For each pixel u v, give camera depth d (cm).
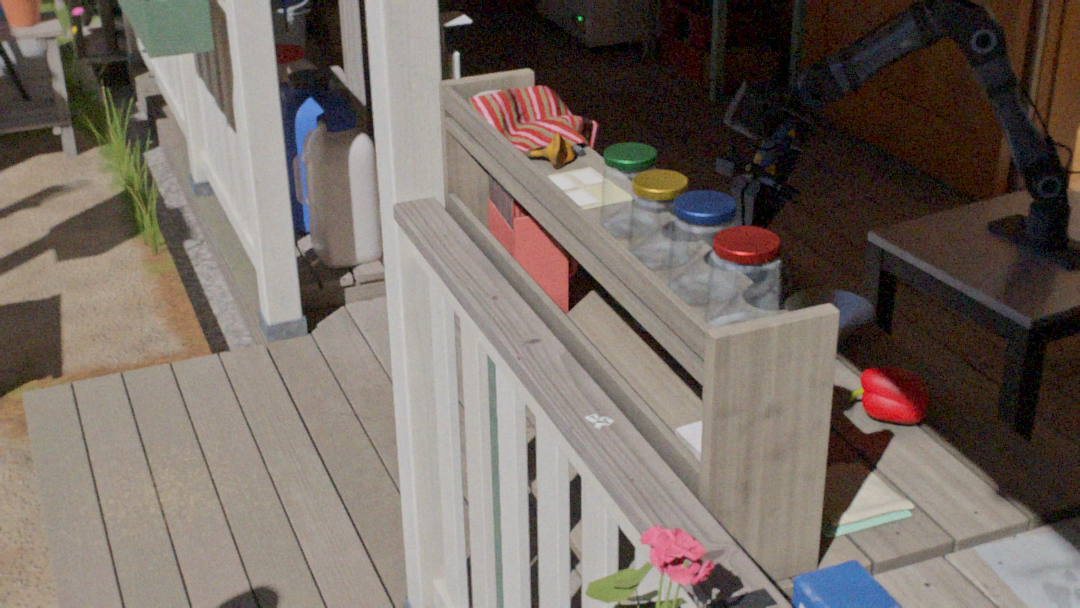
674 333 158.4
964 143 445.9
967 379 352.5
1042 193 227.6
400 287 235.3
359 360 365.1
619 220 185.3
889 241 237.2
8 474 321.9
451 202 224.9
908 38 219.4
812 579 152.2
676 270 172.3
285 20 350.0
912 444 190.3
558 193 181.2
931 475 183.9
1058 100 429.7
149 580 287.2
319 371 360.5
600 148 492.1
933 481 182.7
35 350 372.1
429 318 239.6
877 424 194.8
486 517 227.3
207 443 331.3
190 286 426.0
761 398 152.8
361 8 568.0
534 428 336.0
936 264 229.3
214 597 282.3
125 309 391.7
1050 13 416.3
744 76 538.3
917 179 464.1
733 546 148.4
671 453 162.6
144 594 283.4
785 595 165.0
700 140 497.4
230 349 391.8
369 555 296.2
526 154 203.3
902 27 219.4
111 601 281.9
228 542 297.9
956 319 379.9
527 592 216.6
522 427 203.4
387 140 224.8
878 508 175.4
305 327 376.1
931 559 168.7
